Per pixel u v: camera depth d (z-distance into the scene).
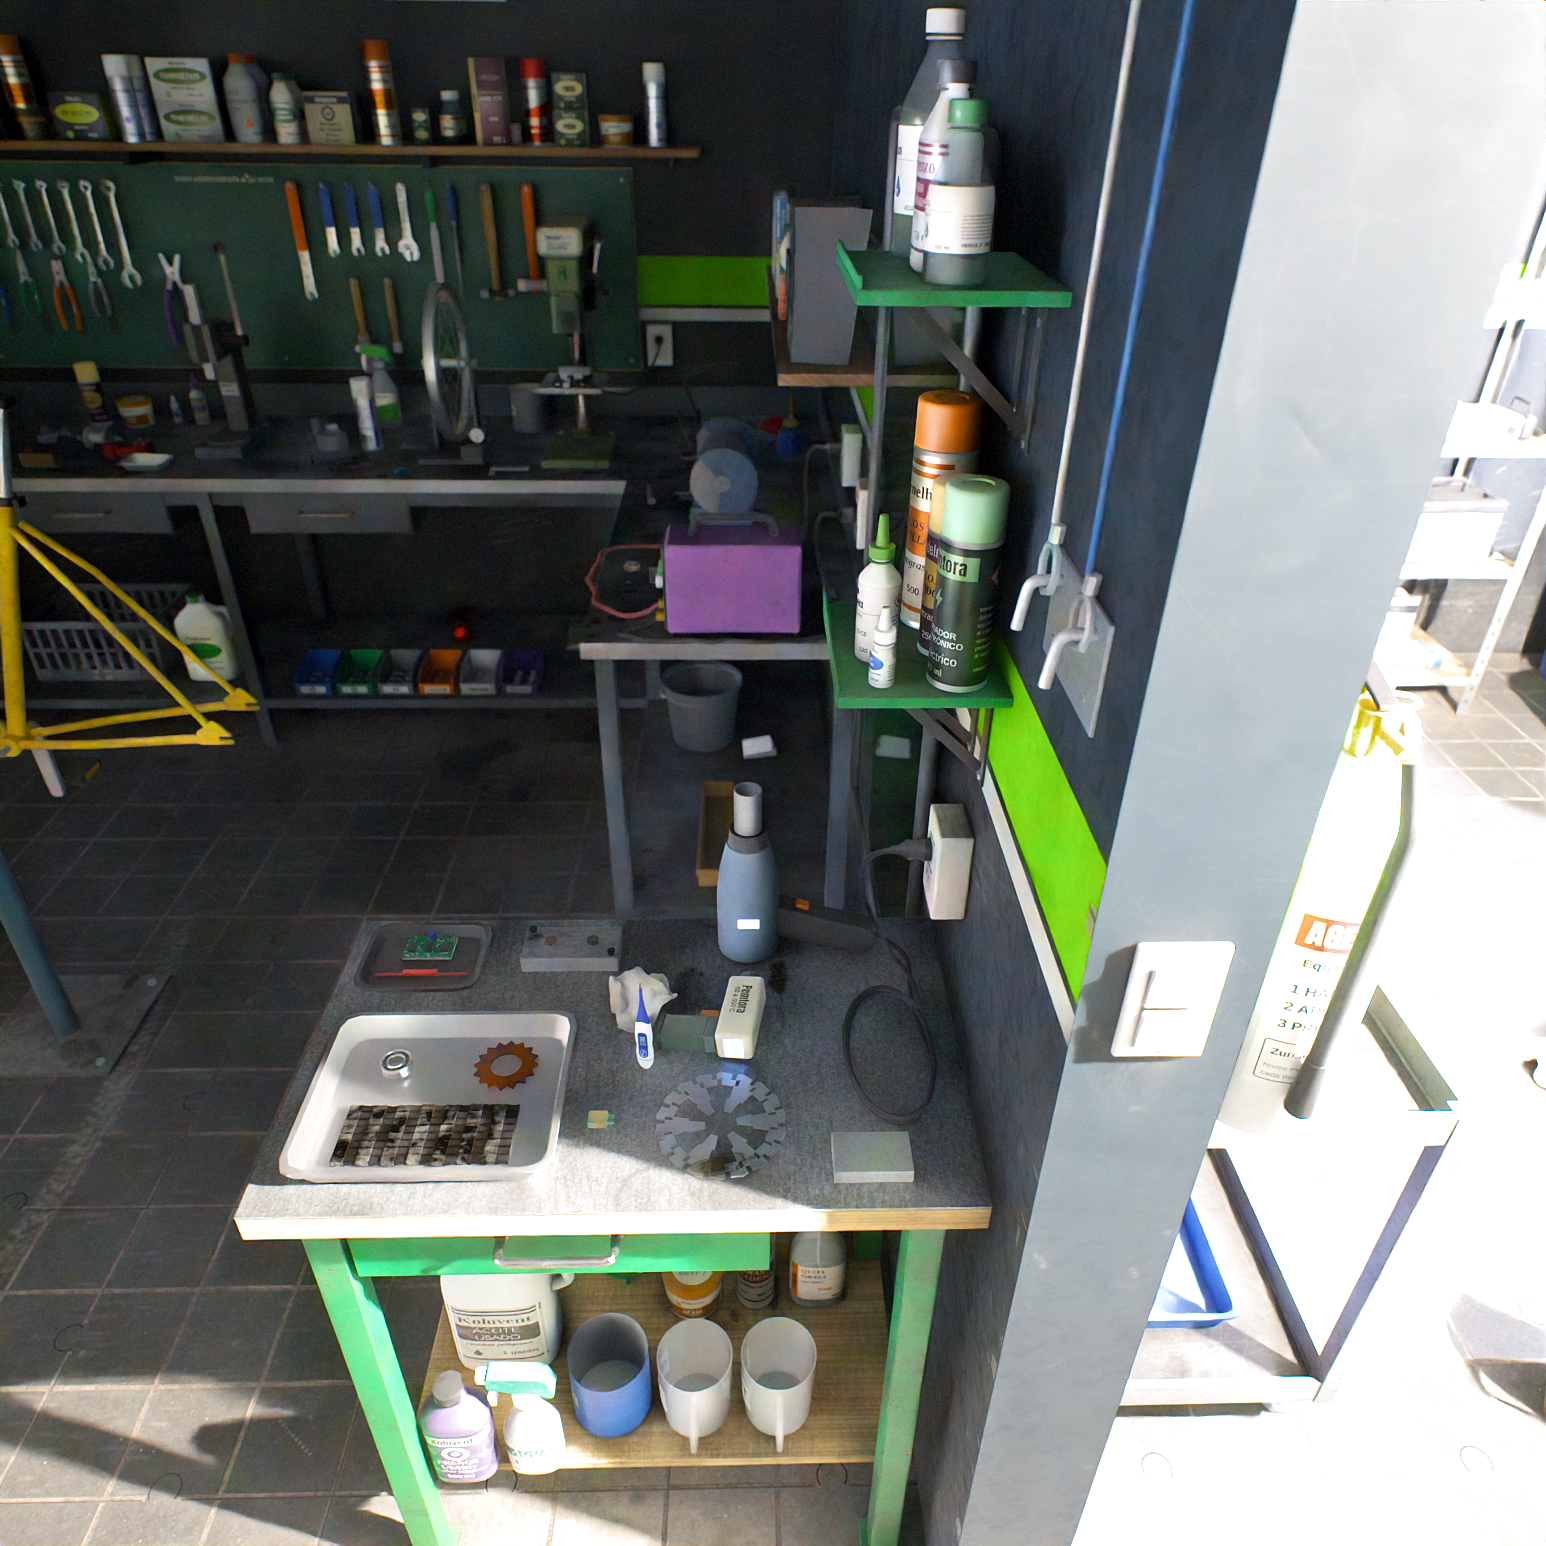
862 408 2.390
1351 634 0.684
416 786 3.249
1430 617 4.003
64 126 2.899
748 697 3.382
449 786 3.251
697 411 2.710
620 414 3.523
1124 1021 0.852
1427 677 3.617
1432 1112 1.312
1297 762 0.735
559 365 3.435
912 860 1.438
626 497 2.854
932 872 1.275
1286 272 0.570
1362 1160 2.166
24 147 2.910
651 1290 1.707
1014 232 1.042
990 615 1.018
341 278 3.285
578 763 3.367
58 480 2.929
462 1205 1.075
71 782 2.331
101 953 2.624
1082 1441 1.213
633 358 3.429
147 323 3.339
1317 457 0.623
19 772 3.287
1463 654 4.081
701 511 2.649
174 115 2.925
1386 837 0.833
